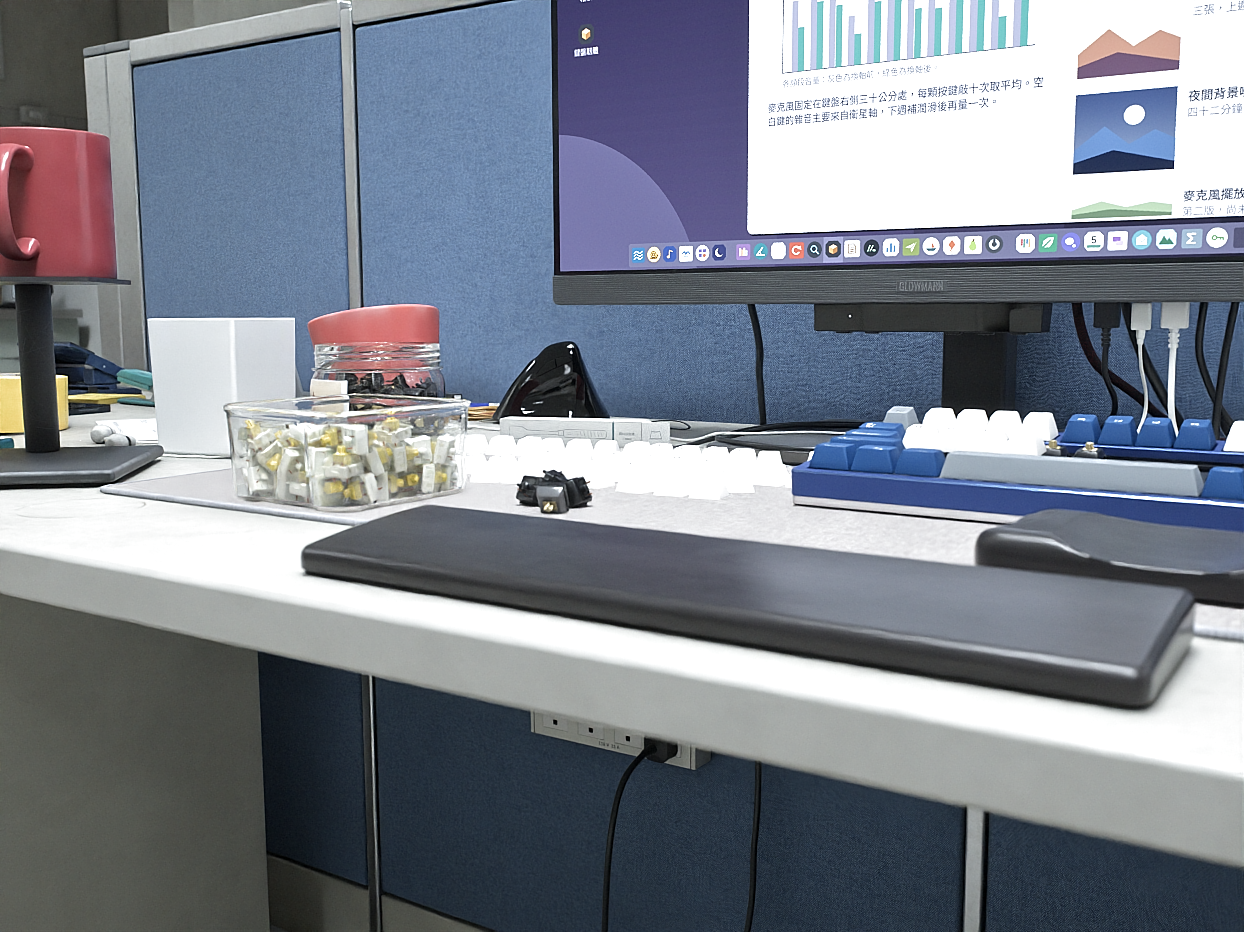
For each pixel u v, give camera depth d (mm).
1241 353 927
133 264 1645
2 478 732
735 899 1230
